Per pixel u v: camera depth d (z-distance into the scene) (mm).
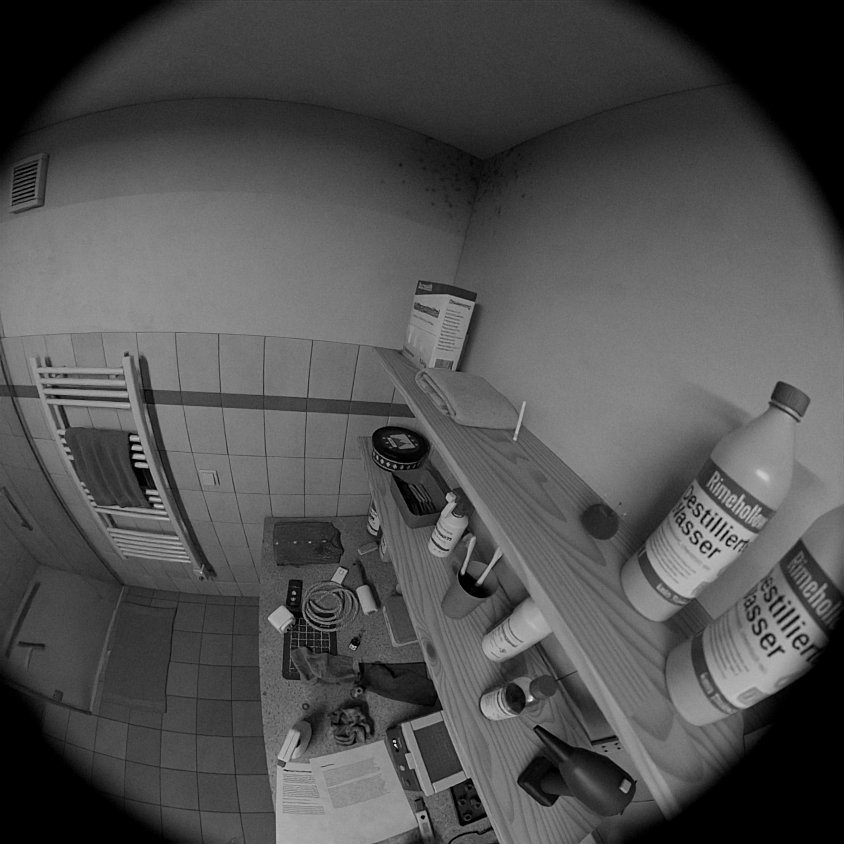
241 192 519
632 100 180
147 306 572
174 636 979
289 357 804
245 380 792
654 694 93
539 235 479
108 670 594
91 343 530
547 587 196
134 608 979
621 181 272
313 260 686
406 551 580
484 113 395
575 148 335
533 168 456
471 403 457
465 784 332
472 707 290
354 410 968
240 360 756
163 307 595
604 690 109
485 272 676
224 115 374
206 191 481
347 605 833
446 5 123
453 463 356
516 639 324
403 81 332
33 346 415
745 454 106
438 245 759
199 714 677
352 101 421
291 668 581
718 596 154
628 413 326
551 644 376
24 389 445
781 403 85
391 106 434
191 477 891
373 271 753
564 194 394
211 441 851
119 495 708
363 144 539
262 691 492
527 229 510
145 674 705
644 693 97
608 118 242
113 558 949
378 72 307
